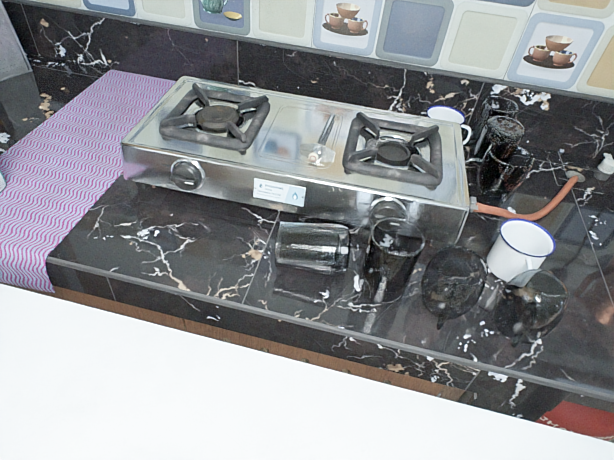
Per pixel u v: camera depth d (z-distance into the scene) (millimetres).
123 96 1108
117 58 1185
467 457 458
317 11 995
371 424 476
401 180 769
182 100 896
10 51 1112
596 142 1028
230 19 1056
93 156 920
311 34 1034
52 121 1004
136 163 802
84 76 1172
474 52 975
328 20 1003
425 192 749
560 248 819
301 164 782
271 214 831
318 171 771
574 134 1028
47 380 486
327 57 1045
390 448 459
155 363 509
